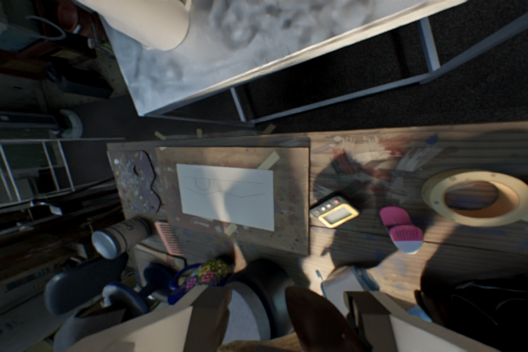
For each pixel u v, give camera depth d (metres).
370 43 0.832
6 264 0.410
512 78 0.692
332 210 0.268
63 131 1.815
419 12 0.249
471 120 0.759
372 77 0.855
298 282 0.355
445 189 0.218
